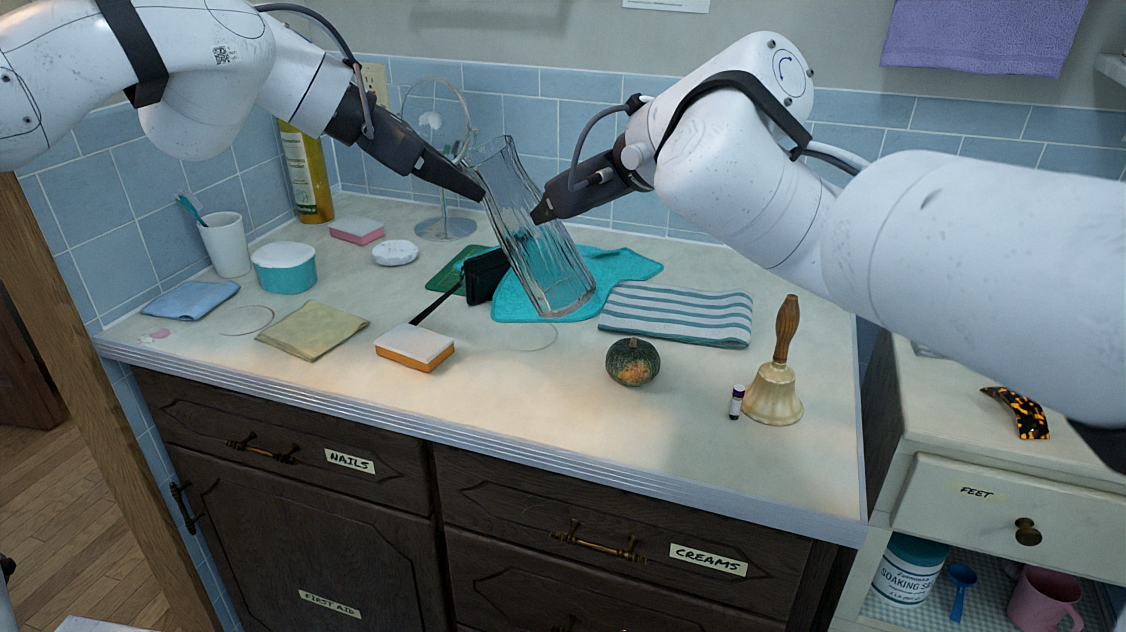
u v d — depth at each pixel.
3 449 1.999
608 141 1.195
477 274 1.010
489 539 0.923
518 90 1.202
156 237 1.036
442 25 1.192
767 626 0.819
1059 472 0.856
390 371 0.894
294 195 1.273
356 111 0.612
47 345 0.977
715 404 0.836
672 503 0.770
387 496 0.946
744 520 0.748
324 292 1.076
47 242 0.881
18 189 0.833
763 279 1.118
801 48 1.021
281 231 1.278
